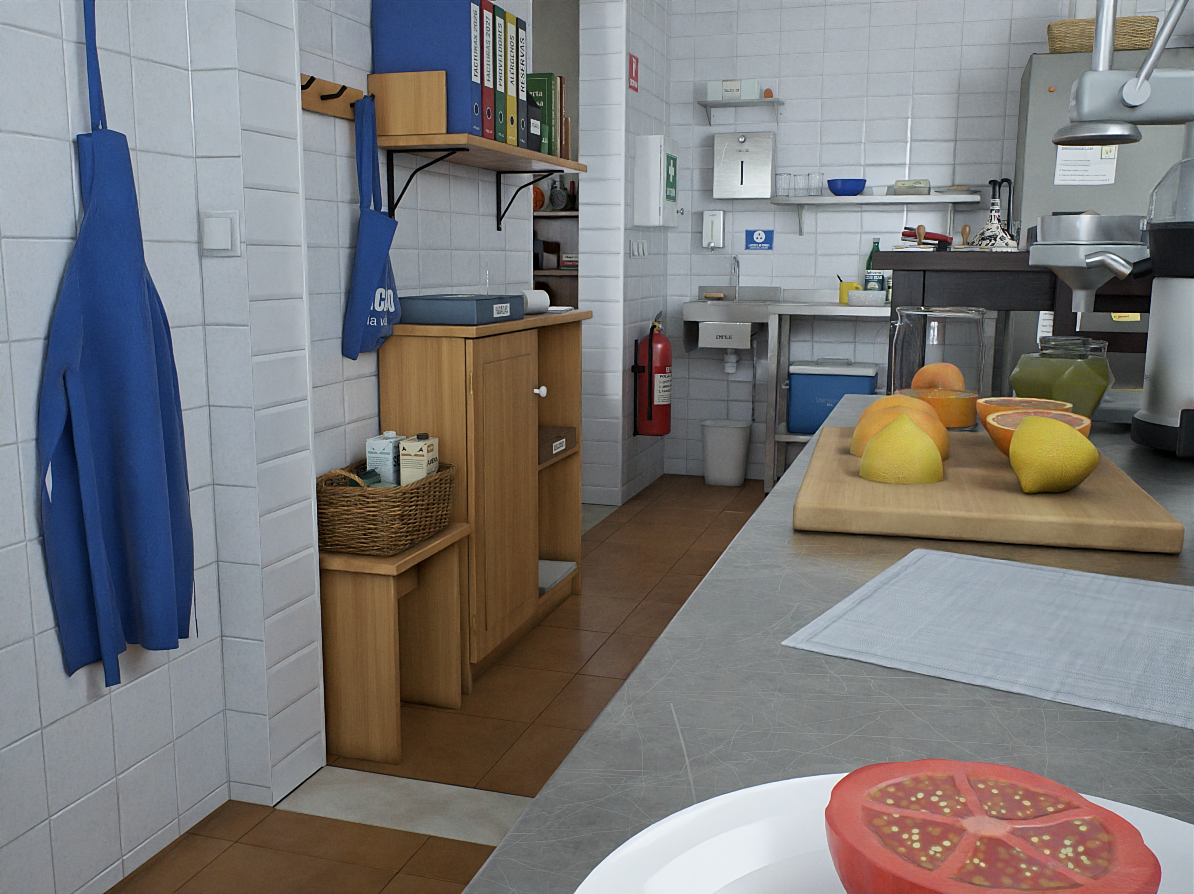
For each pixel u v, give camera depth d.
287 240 2.155
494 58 2.681
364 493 2.322
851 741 0.422
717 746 0.417
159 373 1.904
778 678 0.485
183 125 1.998
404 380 2.700
